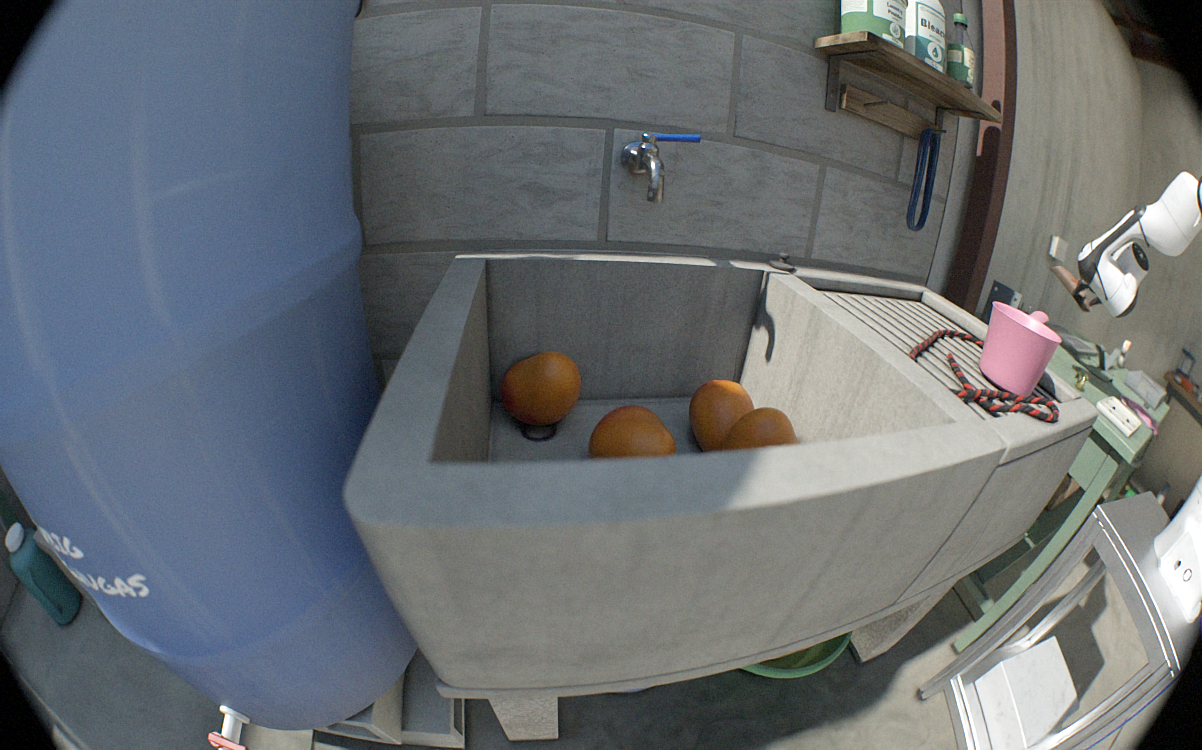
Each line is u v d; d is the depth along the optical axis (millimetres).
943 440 296
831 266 779
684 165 649
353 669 405
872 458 276
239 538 257
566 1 489
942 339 600
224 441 237
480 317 575
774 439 508
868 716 645
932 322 659
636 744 656
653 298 703
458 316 440
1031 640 555
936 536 338
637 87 575
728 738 658
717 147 639
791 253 754
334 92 284
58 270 97
